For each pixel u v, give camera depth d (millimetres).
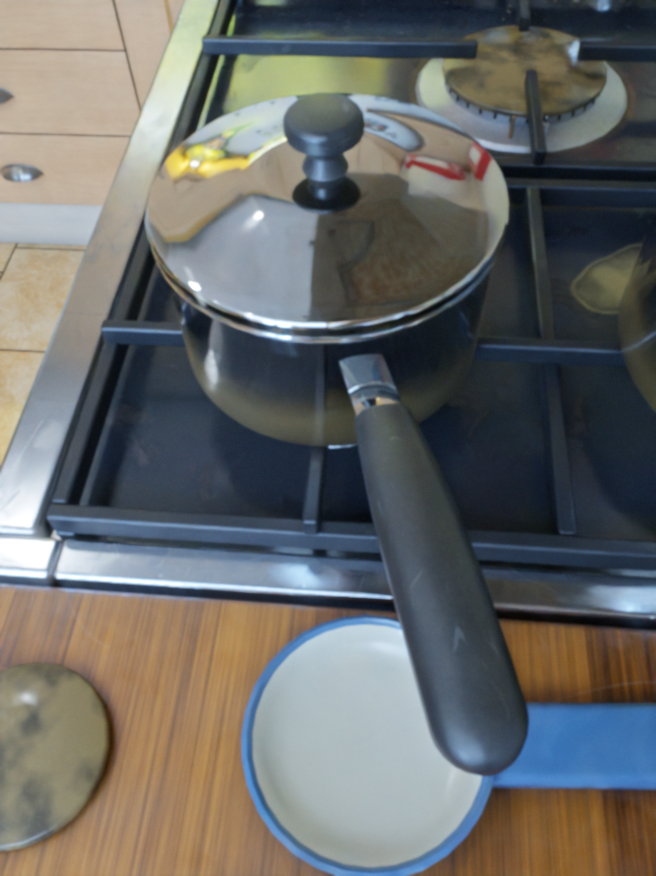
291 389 341
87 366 454
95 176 1676
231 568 375
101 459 427
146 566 377
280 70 651
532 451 421
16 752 324
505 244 518
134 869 307
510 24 684
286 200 325
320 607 368
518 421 433
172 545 385
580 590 363
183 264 323
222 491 413
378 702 335
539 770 312
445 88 615
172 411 445
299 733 329
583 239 519
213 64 620
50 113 1560
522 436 427
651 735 318
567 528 362
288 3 718
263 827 314
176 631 363
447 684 205
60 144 1617
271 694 333
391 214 322
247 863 307
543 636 356
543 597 362
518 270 503
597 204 516
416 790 315
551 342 414
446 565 227
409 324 311
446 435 429
